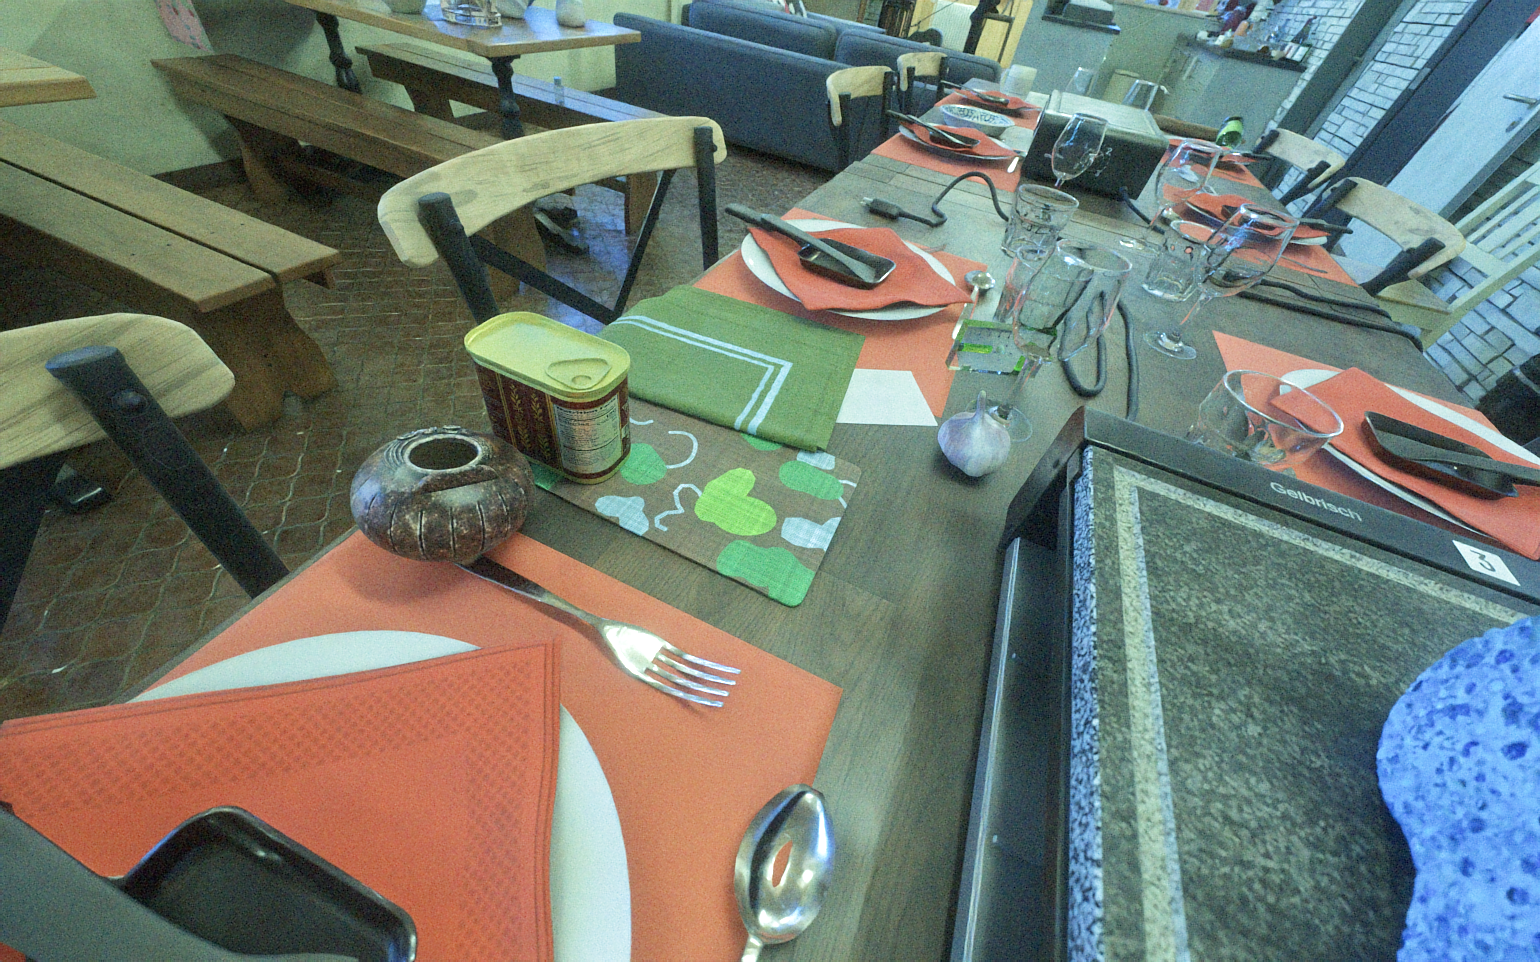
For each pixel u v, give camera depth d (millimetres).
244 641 272
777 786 258
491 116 3277
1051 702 211
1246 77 4743
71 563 1059
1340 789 177
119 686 920
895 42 3022
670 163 765
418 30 1534
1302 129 4596
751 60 3194
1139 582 232
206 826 204
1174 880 153
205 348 323
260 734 227
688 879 229
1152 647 207
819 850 238
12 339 275
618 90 3637
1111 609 217
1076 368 589
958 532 392
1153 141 1028
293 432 1371
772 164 3547
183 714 223
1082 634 216
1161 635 211
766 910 223
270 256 1114
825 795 259
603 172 697
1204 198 1124
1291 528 268
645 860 231
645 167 741
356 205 2317
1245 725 189
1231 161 1498
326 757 231
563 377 323
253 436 1343
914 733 285
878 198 851
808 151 3370
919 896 236
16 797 199
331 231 2125
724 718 277
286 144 2165
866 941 222
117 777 209
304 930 194
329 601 293
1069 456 309
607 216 2594
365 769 229
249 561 359
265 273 1067
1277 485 290
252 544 358
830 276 633
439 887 207
